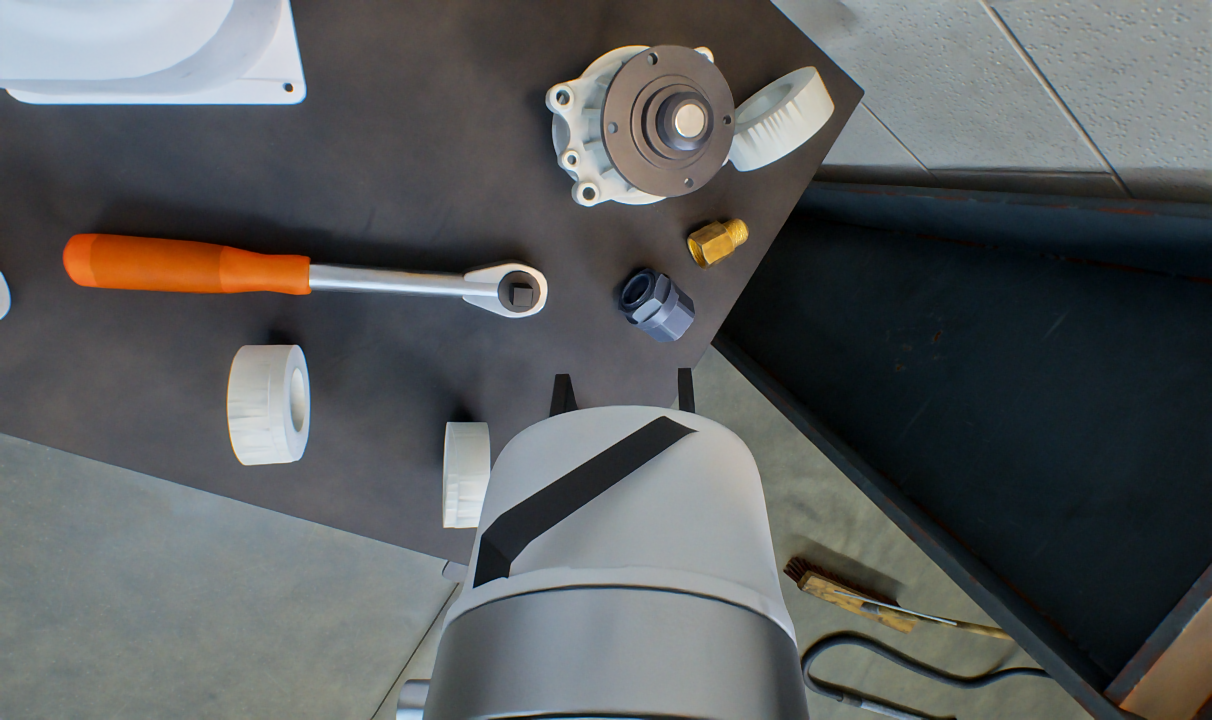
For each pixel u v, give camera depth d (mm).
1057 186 547
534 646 96
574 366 419
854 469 541
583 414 149
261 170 324
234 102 305
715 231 395
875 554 2086
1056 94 438
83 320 321
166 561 1342
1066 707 2901
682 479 132
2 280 300
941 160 627
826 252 880
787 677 104
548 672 92
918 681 2431
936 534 486
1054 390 523
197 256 306
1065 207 491
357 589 1512
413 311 373
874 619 2038
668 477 132
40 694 1354
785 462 1815
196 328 339
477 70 340
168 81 257
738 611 104
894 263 755
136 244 299
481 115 348
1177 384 451
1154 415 454
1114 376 489
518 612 101
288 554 1425
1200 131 392
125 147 302
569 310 404
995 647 2525
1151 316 487
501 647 98
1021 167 552
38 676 1340
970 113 521
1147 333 484
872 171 756
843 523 1984
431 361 387
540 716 89
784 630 115
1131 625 409
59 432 335
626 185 319
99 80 235
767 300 948
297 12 306
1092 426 485
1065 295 554
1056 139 486
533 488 135
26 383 323
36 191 297
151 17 231
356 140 333
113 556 1304
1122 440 463
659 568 103
